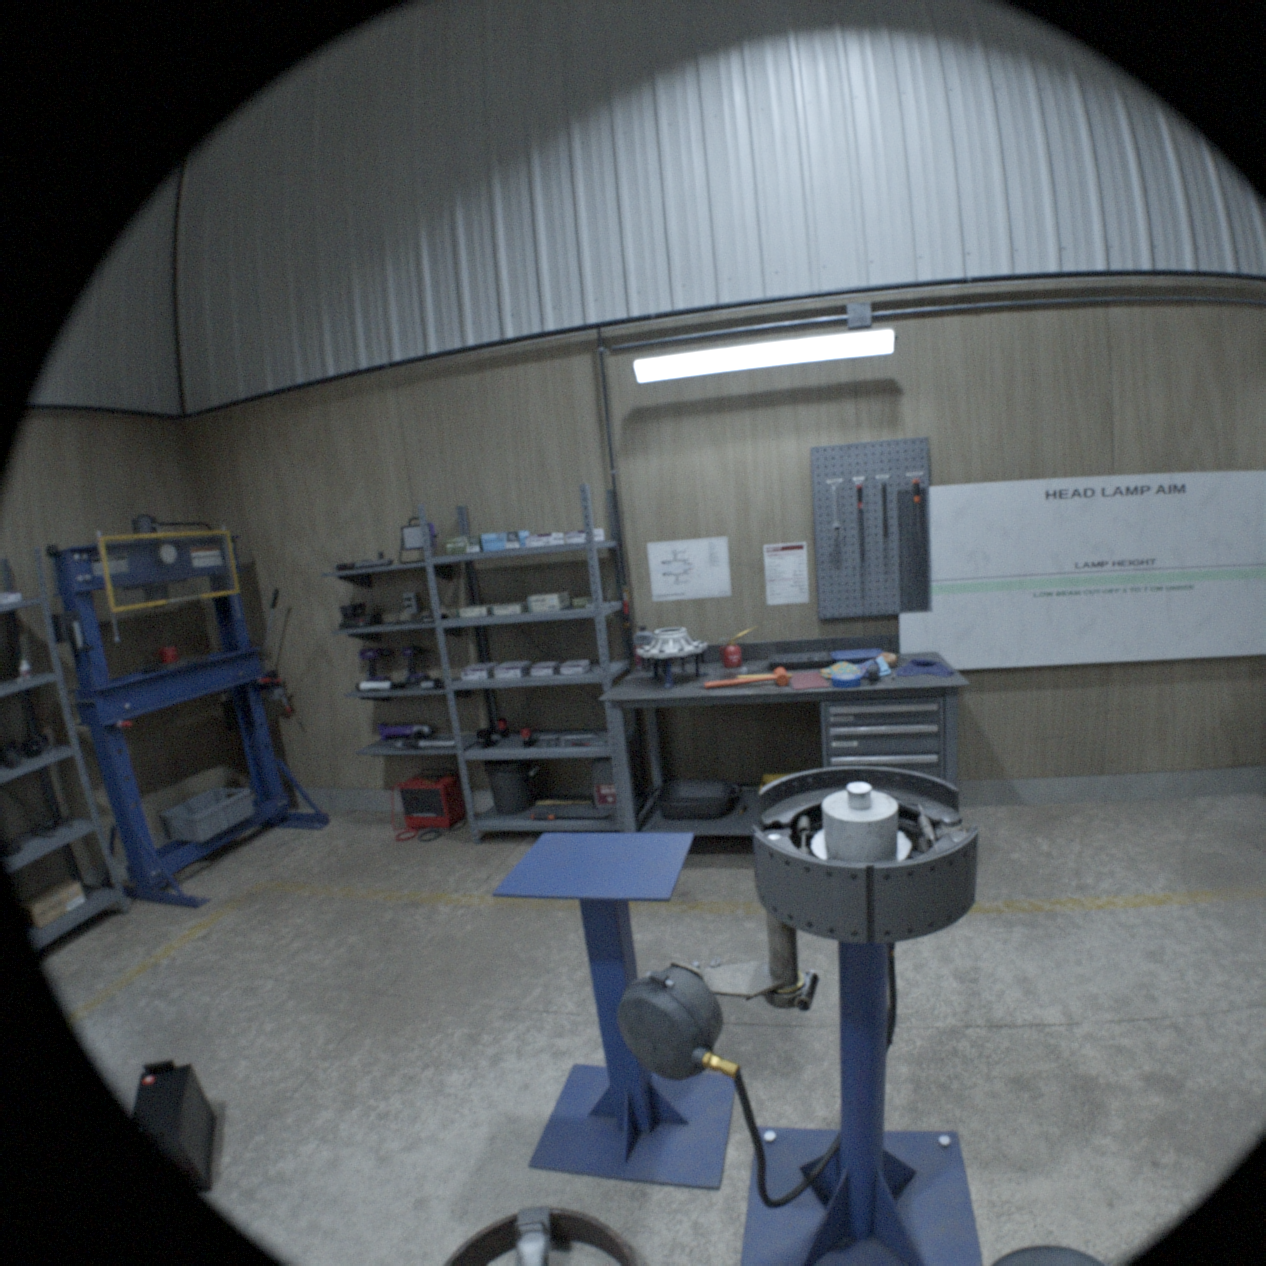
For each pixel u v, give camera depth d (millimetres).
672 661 2891
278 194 3211
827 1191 1347
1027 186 2659
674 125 2845
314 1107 1668
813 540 3158
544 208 3027
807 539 3161
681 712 3465
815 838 1112
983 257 2767
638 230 2985
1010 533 2963
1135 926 2181
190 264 3386
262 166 3185
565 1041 1935
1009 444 2915
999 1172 1352
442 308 3216
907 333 2883
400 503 3469
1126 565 2902
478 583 3495
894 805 1048
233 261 3339
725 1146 1511
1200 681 2987
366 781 3904
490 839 3428
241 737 4011
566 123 2914
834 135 2746
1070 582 2963
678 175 2897
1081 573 2946
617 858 1463
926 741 2608
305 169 3156
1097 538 2900
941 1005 1944
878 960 1079
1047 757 3196
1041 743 3187
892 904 886
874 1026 1106
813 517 3134
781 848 952
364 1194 1390
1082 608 2979
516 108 2930
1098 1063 1618
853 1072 1136
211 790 3476
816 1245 1179
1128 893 2387
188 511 3651
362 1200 1372
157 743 3394
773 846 961
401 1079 1789
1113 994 1870
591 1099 1689
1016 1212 1241
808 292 2861
